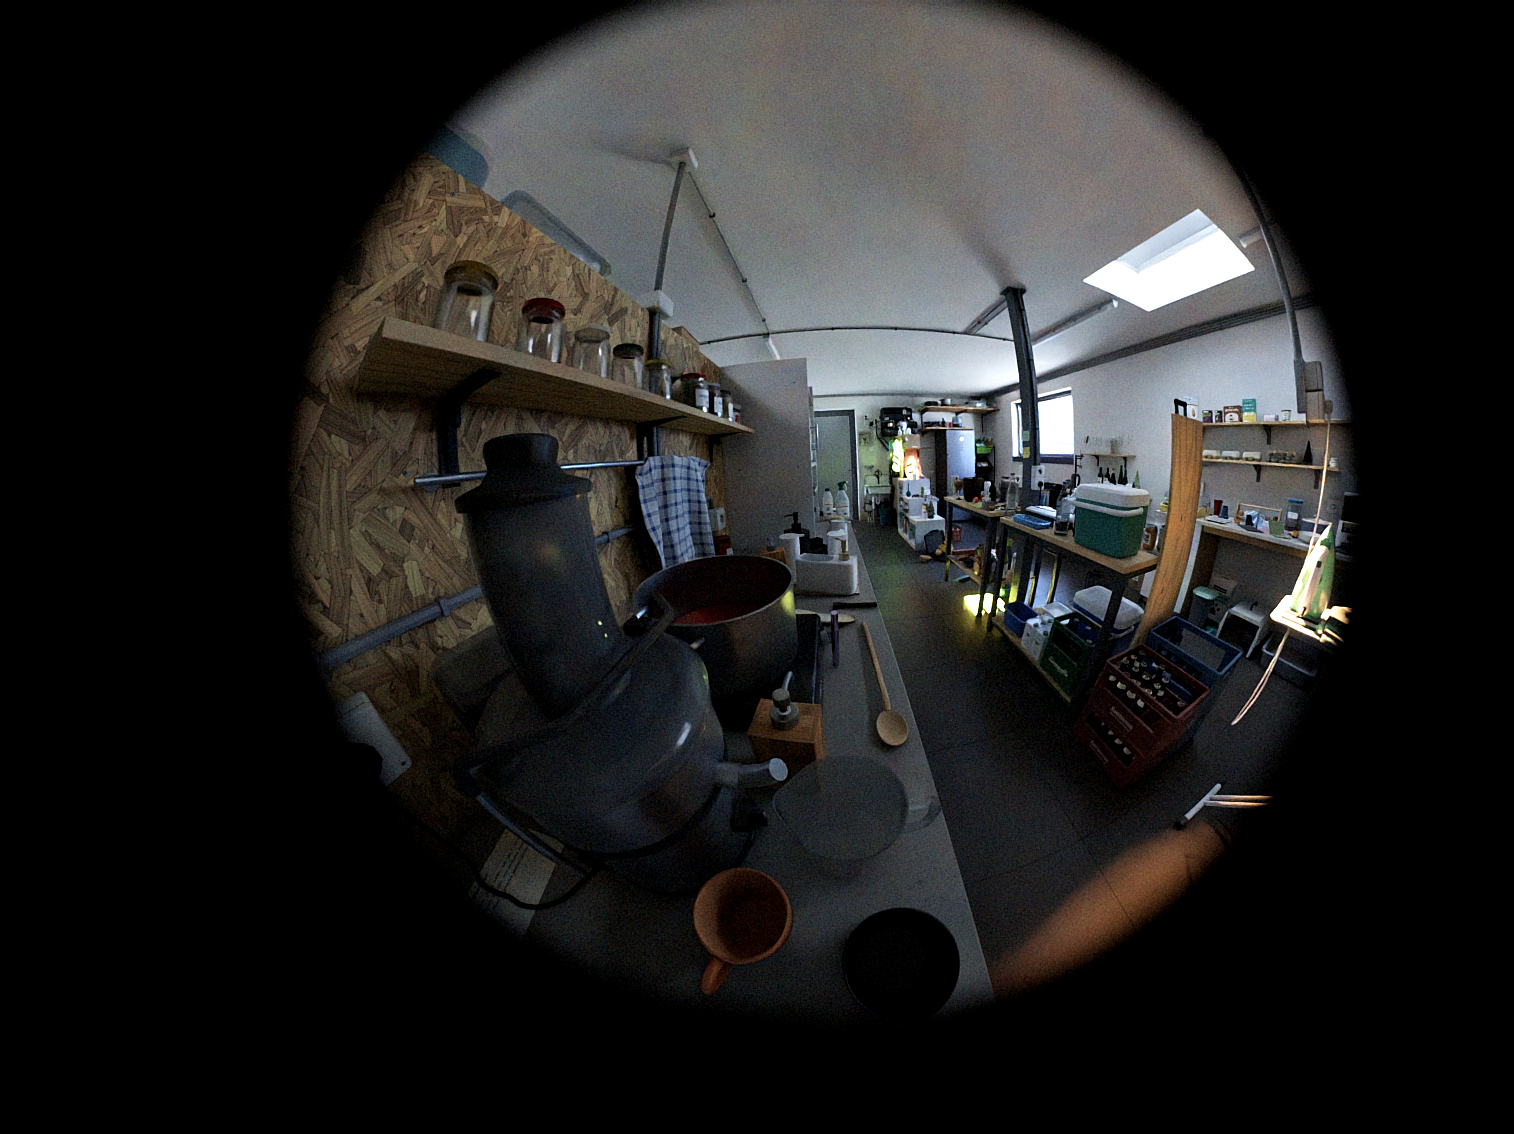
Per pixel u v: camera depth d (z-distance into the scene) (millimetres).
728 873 103
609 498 525
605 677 111
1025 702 1053
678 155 487
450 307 126
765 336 2444
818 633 552
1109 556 805
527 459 107
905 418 5066
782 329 2344
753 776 144
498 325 209
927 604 2298
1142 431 1784
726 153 548
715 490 1167
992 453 5144
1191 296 672
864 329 2412
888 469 5488
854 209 926
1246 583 666
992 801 600
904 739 315
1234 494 828
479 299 164
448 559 165
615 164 443
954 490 2492
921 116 394
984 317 1928
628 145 387
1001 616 1715
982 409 4724
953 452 4801
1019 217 781
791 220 995
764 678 383
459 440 185
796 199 852
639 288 1321
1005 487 2080
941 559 3282
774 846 170
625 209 683
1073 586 2095
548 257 254
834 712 395
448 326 133
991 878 314
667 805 99
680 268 1240
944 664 1516
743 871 106
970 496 2246
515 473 100
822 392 5084
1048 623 1244
